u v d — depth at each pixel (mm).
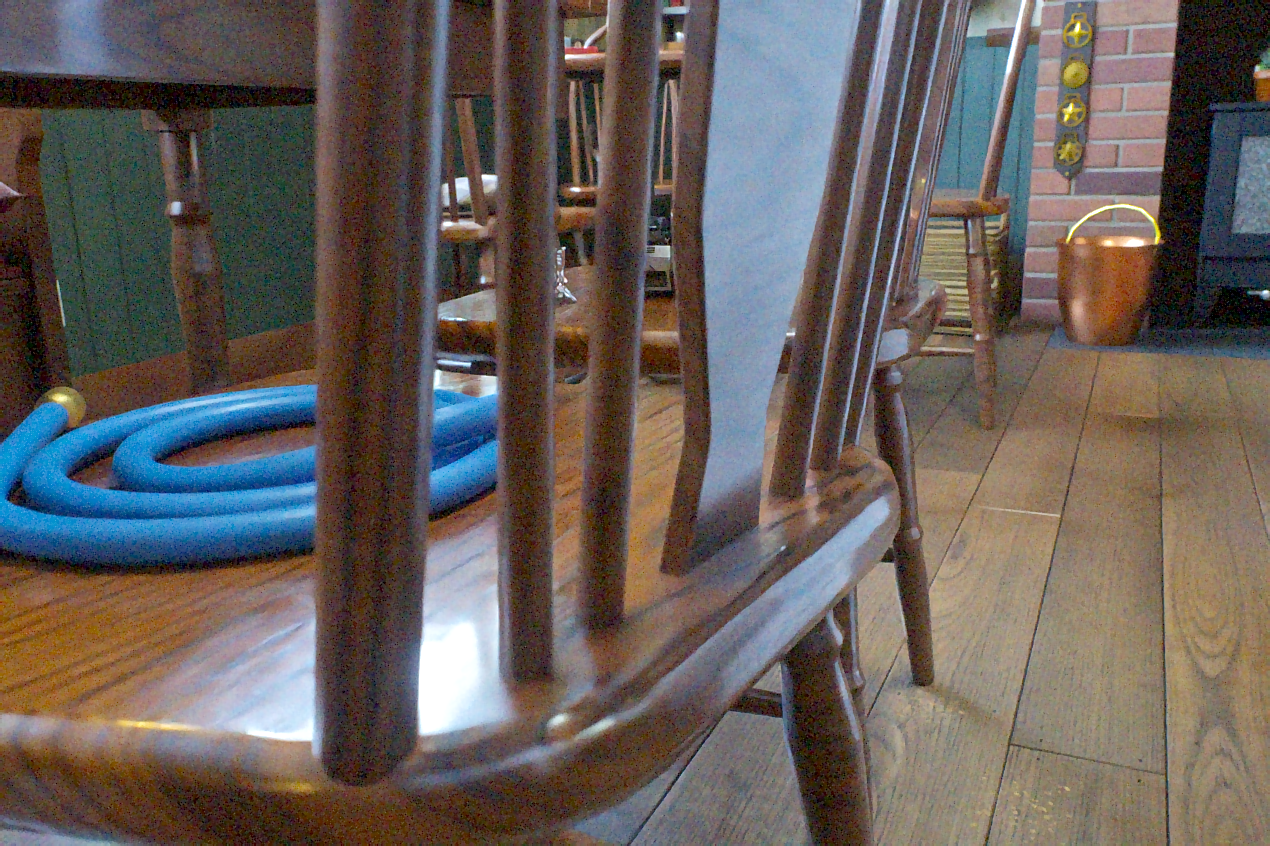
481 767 261
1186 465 1922
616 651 304
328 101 206
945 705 1148
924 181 915
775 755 1065
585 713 277
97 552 368
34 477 430
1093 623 1327
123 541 367
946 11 446
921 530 1134
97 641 319
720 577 353
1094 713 1126
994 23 3591
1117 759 1044
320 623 246
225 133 2449
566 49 2310
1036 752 1059
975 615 1357
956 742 1079
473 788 260
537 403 260
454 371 2157
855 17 384
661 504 423
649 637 312
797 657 526
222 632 323
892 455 1098
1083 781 1011
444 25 205
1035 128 3159
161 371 2325
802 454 426
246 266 2540
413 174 209
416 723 260
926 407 2363
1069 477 1875
